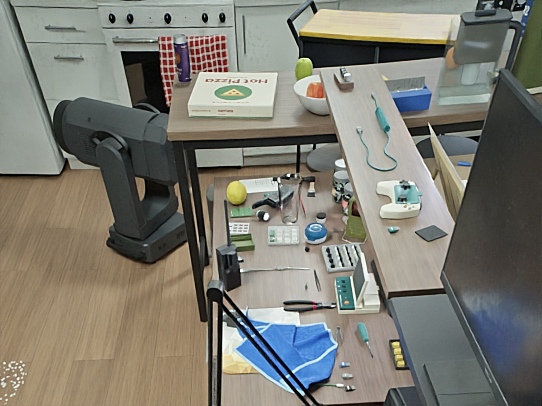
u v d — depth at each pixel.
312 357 1.486
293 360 1.456
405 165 1.490
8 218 3.514
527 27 2.123
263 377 1.441
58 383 2.519
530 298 0.706
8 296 2.971
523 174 0.720
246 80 2.328
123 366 2.590
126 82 3.494
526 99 0.713
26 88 3.460
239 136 2.142
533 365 0.705
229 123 2.160
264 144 2.186
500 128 0.781
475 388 0.911
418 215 1.318
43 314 2.866
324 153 2.615
